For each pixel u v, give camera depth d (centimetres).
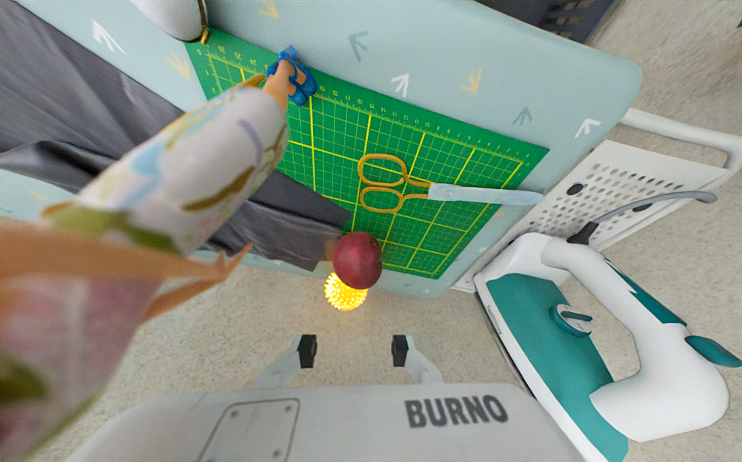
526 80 15.6
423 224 26.7
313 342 14.6
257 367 32.1
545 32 14.4
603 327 41.2
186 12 12.7
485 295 34.0
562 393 23.4
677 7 43.1
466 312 47.5
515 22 14.0
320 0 13.5
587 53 14.7
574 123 17.6
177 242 6.1
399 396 10.5
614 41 51.7
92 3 14.9
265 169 9.1
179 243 6.1
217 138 6.6
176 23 12.8
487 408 10.4
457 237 28.1
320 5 13.6
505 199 22.1
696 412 16.7
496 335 31.0
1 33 16.7
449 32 14.1
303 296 40.2
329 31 14.4
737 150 21.1
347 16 13.9
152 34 15.5
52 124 21.0
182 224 6.0
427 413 9.9
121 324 5.1
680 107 38.5
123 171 5.7
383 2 13.4
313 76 15.9
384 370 36.2
